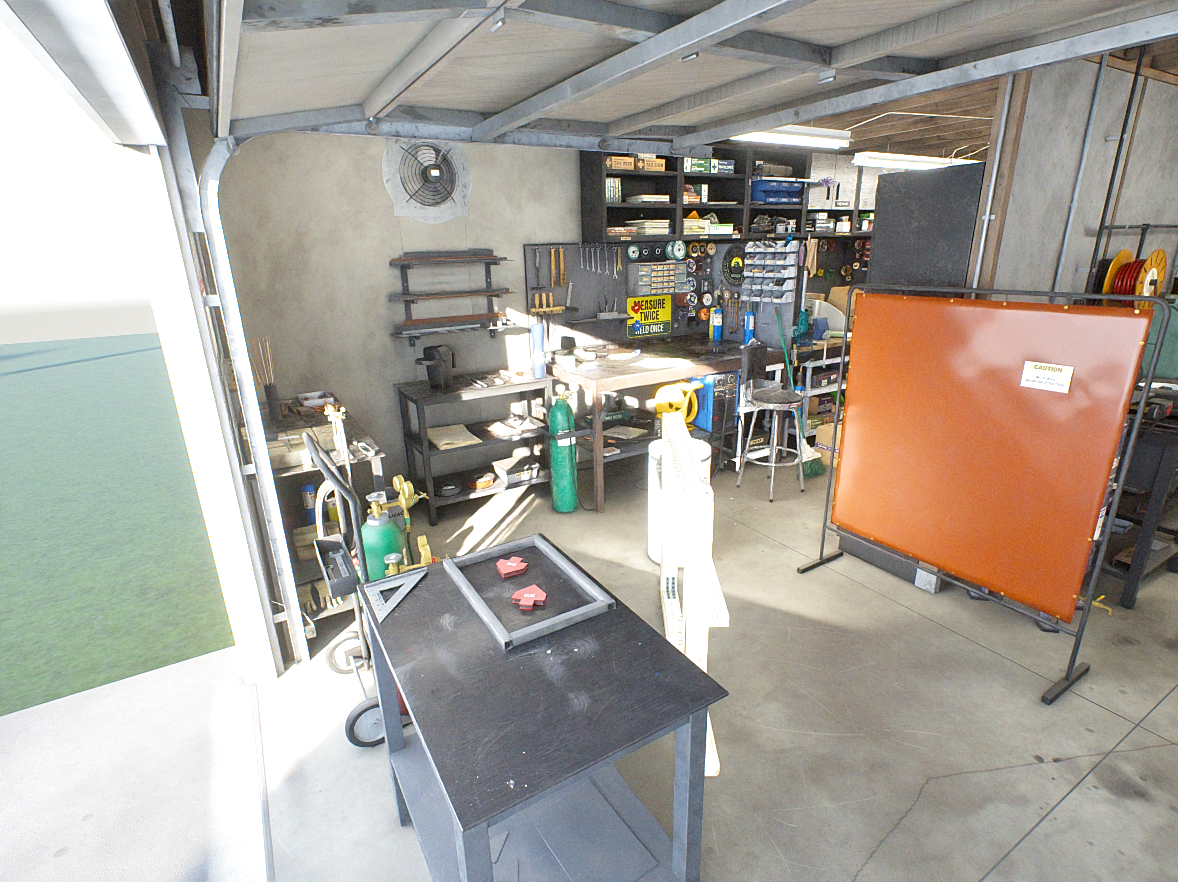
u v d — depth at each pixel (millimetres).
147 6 1875
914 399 2779
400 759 1819
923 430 2771
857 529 3179
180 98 2016
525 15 1296
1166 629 2790
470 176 4066
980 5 1396
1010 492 2504
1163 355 3214
